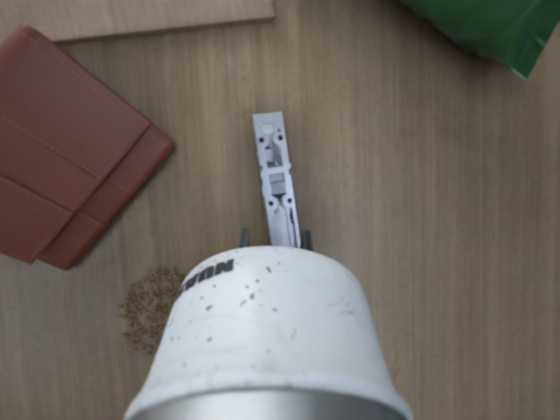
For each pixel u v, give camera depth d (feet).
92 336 0.657
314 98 0.686
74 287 0.645
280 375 0.184
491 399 0.802
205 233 0.674
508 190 0.767
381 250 0.732
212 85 0.655
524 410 0.818
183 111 0.650
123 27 0.610
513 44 0.593
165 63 0.639
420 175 0.732
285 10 0.664
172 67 0.641
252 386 0.181
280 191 0.661
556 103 0.768
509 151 0.760
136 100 0.636
